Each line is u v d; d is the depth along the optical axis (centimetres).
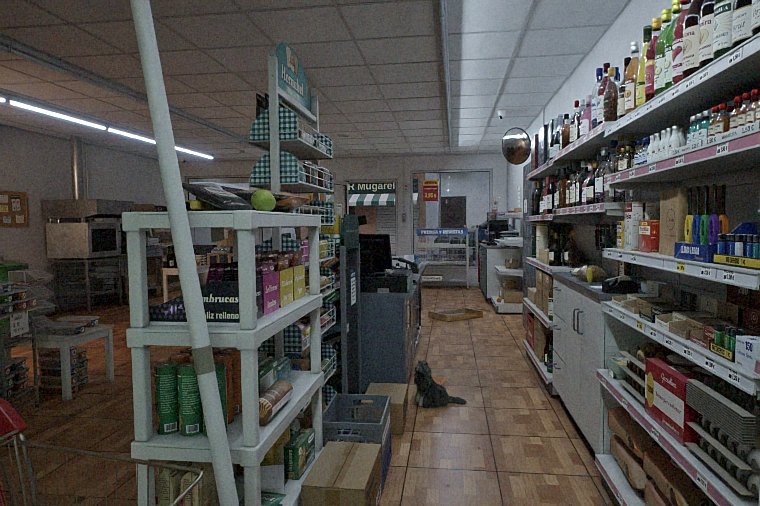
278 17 332.5
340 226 312.8
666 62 176.4
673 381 162.6
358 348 343.1
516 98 556.2
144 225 131.4
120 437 302.1
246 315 129.7
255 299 131.8
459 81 487.4
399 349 350.4
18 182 689.6
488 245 820.6
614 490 214.6
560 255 373.5
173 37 365.8
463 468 259.1
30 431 312.5
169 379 139.7
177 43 377.9
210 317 137.1
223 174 1059.3
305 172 232.8
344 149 919.0
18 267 533.8
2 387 318.0
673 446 157.3
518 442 289.1
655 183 231.0
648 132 229.4
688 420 156.0
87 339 386.2
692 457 149.4
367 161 1018.5
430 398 344.6
